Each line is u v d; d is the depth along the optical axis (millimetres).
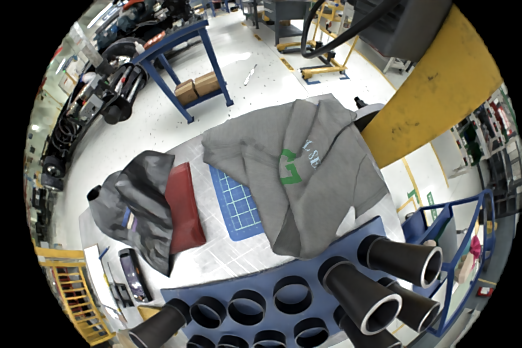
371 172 272
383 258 155
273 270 222
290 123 291
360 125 465
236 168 266
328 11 1844
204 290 210
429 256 82
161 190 262
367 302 87
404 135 274
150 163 257
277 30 1480
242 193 269
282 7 1138
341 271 170
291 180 258
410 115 232
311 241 221
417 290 443
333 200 258
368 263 189
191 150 300
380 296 83
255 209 261
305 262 224
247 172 257
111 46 569
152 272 224
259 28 2039
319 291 207
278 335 170
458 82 73
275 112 313
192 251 243
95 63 339
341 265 189
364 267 213
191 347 143
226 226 254
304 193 234
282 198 246
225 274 231
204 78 1160
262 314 185
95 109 482
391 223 243
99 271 196
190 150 301
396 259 129
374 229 232
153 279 219
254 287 213
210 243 247
